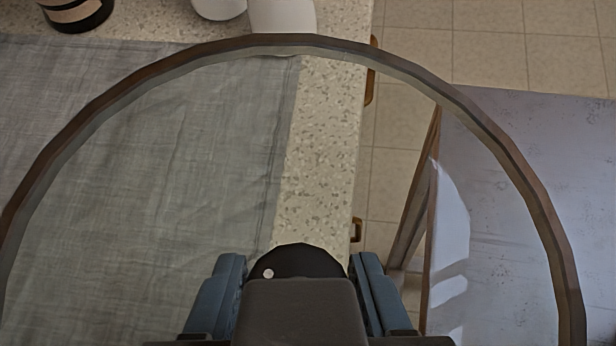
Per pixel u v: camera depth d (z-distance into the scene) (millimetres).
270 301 95
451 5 1552
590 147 413
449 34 1501
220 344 109
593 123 422
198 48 236
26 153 349
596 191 395
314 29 360
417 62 1464
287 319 89
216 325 131
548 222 223
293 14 331
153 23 397
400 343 110
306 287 101
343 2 391
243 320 89
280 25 335
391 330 126
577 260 372
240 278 163
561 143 416
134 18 401
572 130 421
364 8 386
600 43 1441
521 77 1411
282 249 164
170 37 389
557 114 429
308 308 93
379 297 144
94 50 387
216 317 133
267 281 103
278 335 84
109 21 402
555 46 1449
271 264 162
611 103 430
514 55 1447
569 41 1453
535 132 423
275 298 96
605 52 1426
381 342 111
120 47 386
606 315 353
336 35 376
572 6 1511
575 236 380
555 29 1477
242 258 173
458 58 1458
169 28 393
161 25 395
